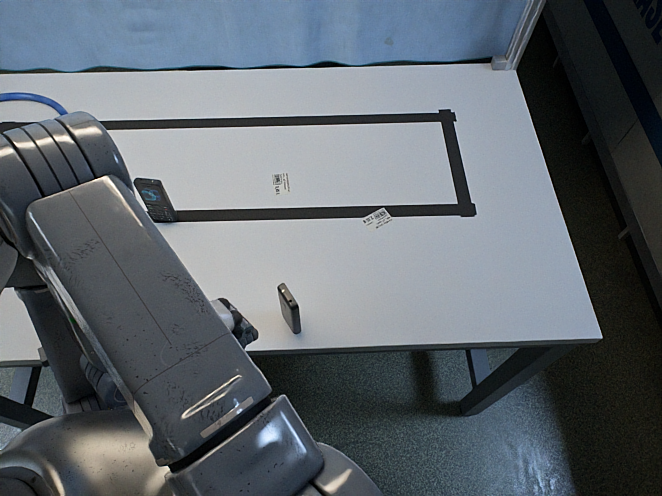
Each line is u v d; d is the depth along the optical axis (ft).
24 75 4.058
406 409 5.384
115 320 1.061
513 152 3.694
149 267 1.143
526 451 5.186
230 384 1.058
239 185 3.537
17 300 3.101
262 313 3.065
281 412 1.063
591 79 6.819
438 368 5.603
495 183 3.555
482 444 5.216
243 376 1.078
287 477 1.018
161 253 1.170
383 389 5.486
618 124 6.267
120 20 3.704
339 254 3.269
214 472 0.965
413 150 3.700
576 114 7.461
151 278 1.131
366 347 2.980
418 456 5.156
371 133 3.779
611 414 5.373
